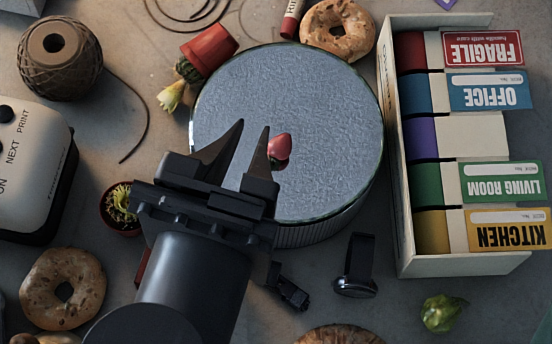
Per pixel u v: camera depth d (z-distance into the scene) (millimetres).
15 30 994
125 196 836
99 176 935
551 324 702
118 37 997
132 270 900
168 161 447
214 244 455
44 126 837
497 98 923
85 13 1007
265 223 444
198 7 1017
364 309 898
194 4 1018
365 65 1001
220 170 522
